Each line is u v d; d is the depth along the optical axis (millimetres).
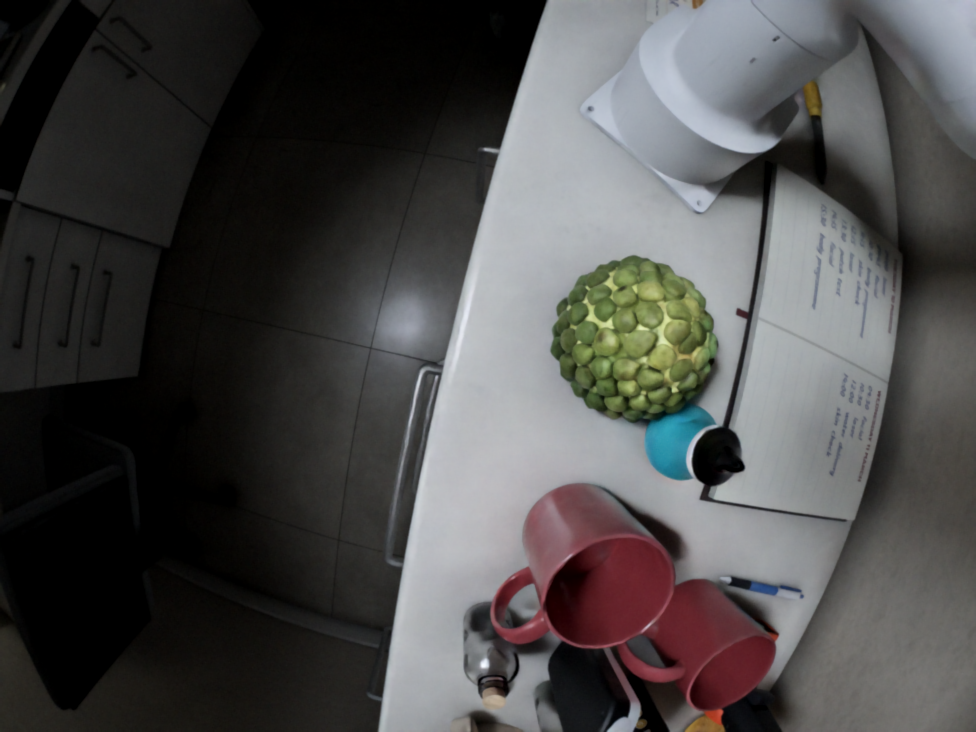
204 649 833
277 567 1196
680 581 328
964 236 231
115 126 580
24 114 281
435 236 1160
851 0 80
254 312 1132
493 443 305
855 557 334
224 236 1101
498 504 309
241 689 760
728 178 298
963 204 225
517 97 290
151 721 496
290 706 780
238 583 1189
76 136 468
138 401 1111
